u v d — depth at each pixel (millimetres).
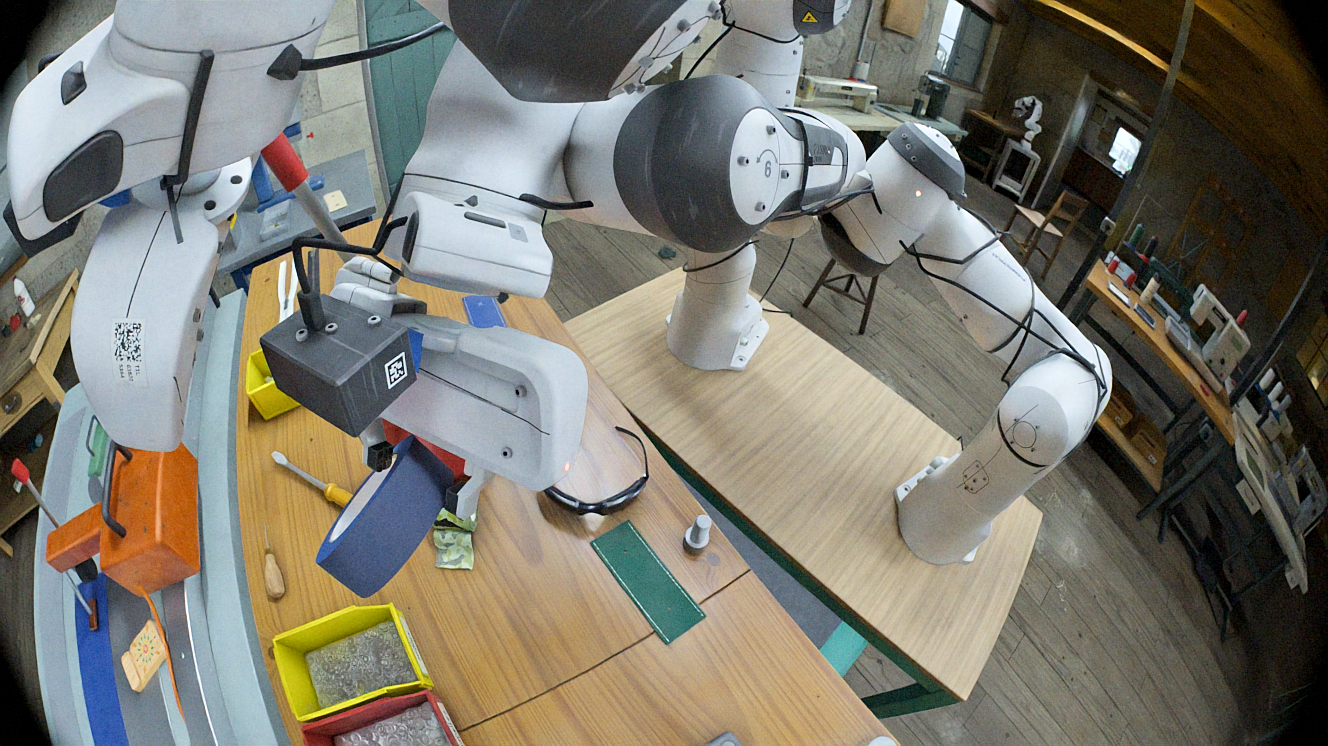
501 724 396
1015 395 403
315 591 449
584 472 635
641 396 807
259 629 388
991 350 498
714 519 1299
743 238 255
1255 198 2047
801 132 272
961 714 1082
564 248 2577
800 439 779
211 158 88
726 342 831
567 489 614
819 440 781
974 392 2154
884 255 530
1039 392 377
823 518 679
